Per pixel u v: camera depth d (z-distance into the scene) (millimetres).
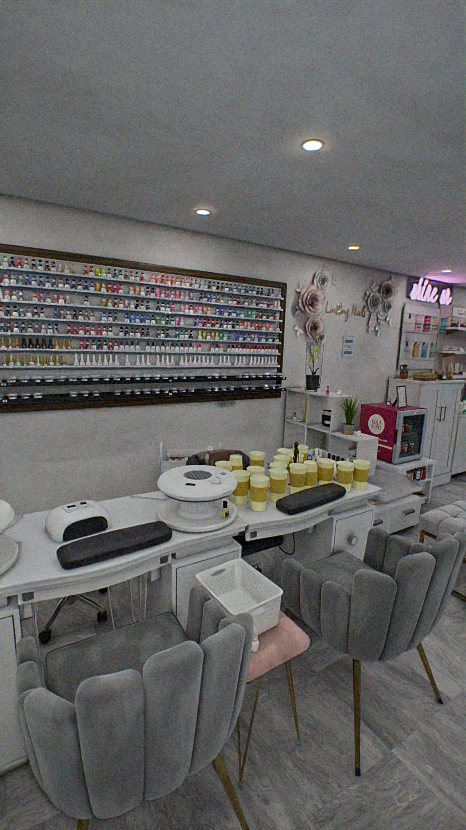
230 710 938
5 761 1238
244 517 1651
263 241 2923
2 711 1206
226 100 1225
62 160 1675
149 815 1180
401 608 1242
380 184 1819
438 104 1195
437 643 1948
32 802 1197
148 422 2782
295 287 3272
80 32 955
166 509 1647
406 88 1128
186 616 1530
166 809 1198
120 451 2708
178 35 960
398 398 3553
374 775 1318
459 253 3026
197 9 879
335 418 2956
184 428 2944
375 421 3636
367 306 3779
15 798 1204
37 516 1585
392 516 3014
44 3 867
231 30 939
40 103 1260
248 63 1054
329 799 1241
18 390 2298
